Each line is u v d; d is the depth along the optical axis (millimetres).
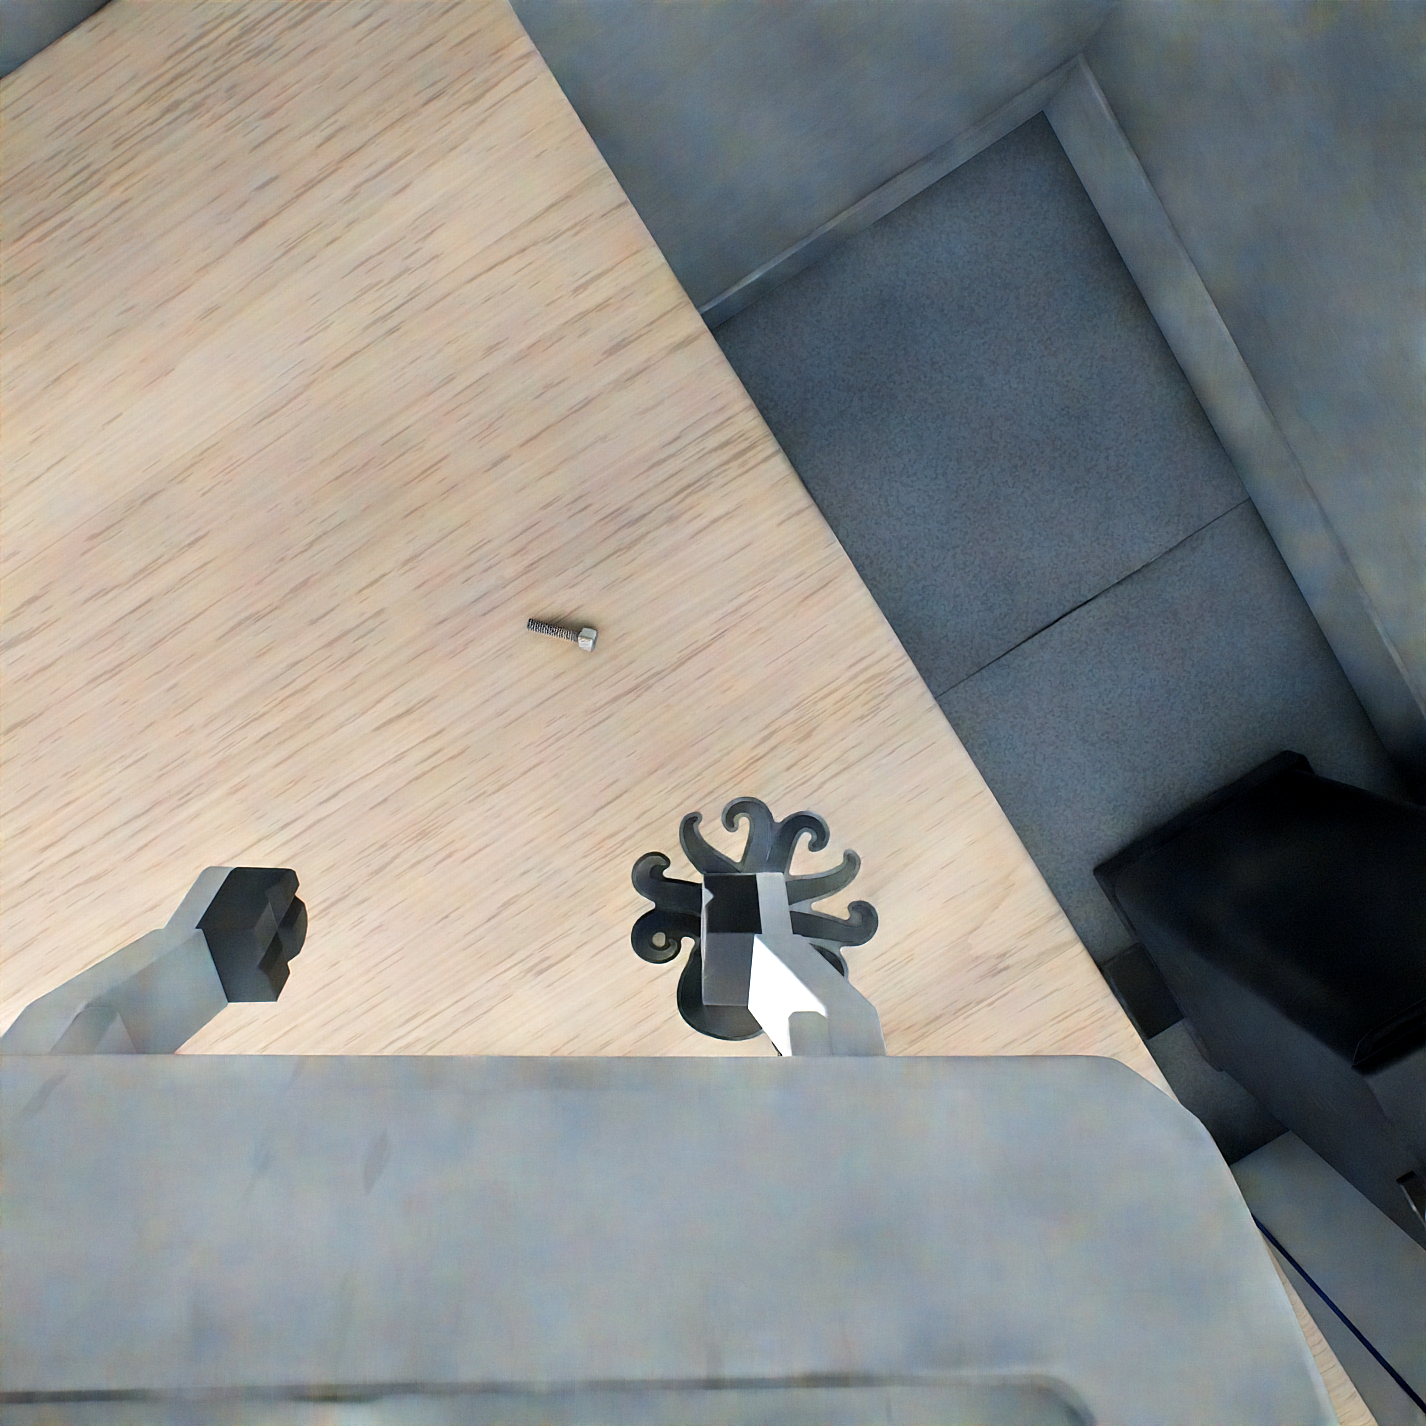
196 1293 93
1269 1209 969
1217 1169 109
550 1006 276
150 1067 115
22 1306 91
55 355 247
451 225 246
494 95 242
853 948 277
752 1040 280
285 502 254
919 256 974
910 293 979
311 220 245
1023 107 900
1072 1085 117
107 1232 98
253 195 243
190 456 252
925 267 976
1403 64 613
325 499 254
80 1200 100
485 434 253
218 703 261
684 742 267
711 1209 102
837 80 588
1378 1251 873
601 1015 277
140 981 139
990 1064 121
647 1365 89
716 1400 89
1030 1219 102
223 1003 155
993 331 987
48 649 258
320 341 249
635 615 261
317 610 258
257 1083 113
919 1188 105
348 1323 91
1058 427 1002
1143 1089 118
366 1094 112
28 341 247
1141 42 799
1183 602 1033
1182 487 1015
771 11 460
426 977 274
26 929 268
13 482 251
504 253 247
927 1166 107
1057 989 280
